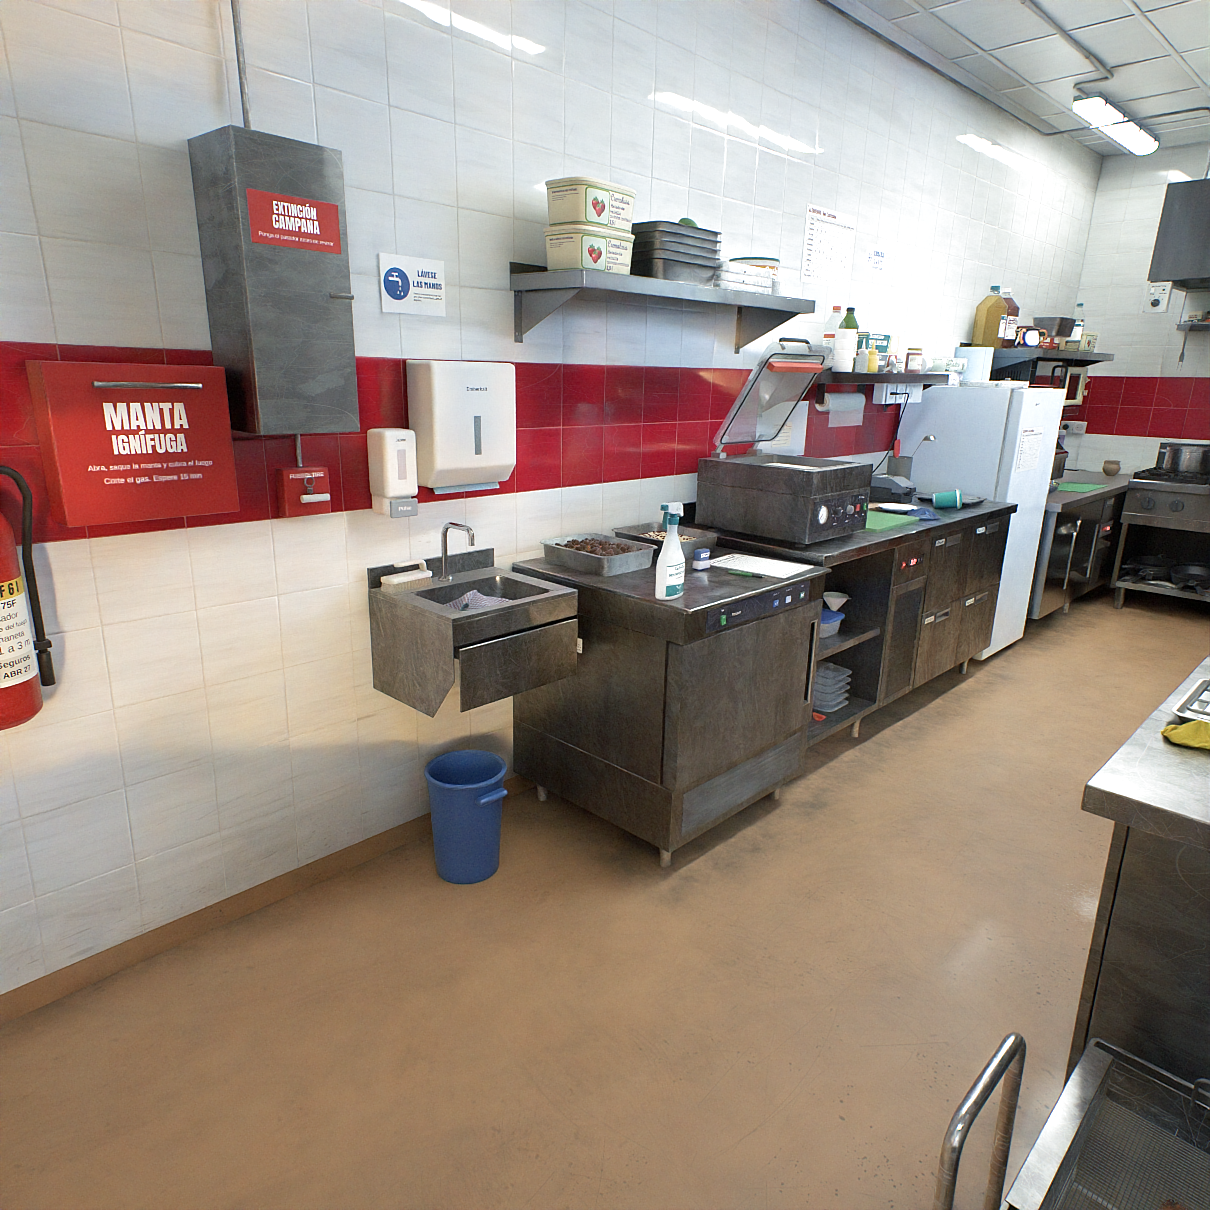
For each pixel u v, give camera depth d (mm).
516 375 2599
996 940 2301
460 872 2453
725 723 2526
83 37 1680
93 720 1938
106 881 2035
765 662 2622
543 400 2699
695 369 3213
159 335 1871
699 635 2333
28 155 1654
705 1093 1790
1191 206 4766
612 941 2243
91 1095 1763
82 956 2034
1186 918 1362
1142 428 5954
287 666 2250
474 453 2381
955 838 2792
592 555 2565
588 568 2610
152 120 1786
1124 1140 1388
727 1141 1684
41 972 1977
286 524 2166
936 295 4523
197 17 1809
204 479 1891
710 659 2397
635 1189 1584
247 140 1725
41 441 1737
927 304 4471
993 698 4011
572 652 2439
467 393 2322
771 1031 1959
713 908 2390
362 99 2089
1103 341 6021
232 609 2111
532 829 2766
